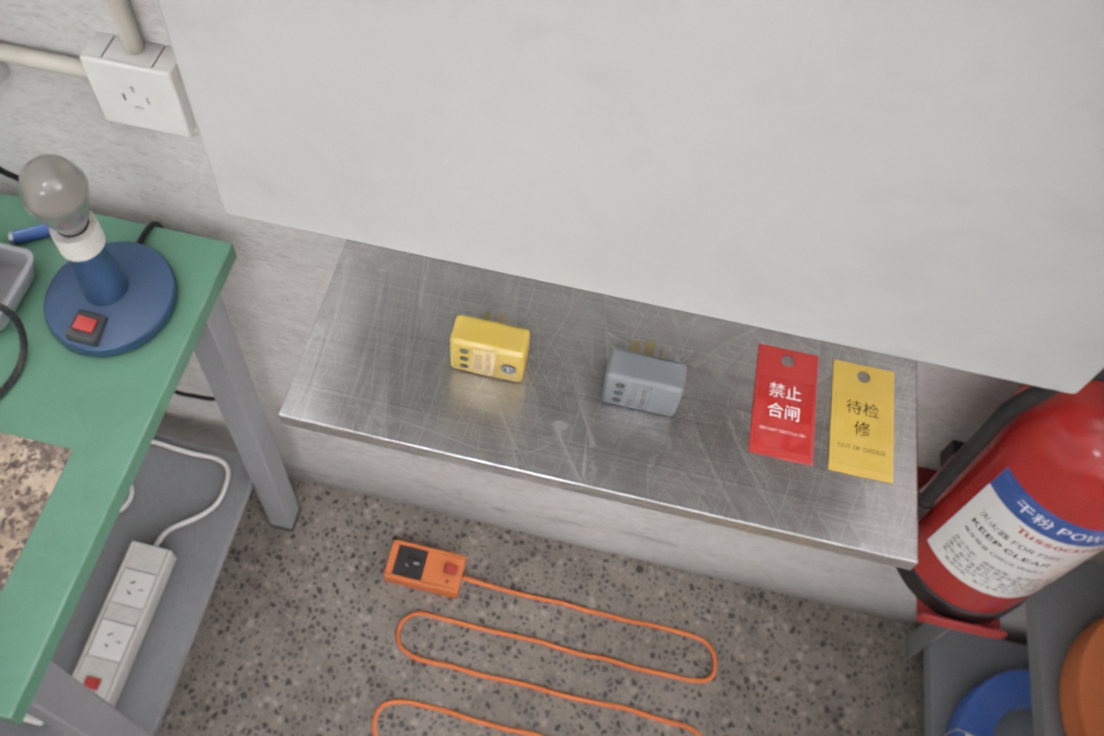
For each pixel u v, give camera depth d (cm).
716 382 95.3
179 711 155.5
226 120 65.8
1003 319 64.1
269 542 170.7
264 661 160.0
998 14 46.4
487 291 100.1
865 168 56.2
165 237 112.0
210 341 119.3
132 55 91.8
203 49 60.8
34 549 92.1
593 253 68.4
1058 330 63.7
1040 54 47.6
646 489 89.1
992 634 111.9
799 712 158.5
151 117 96.2
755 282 66.9
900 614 164.0
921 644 158.1
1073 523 89.8
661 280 69.1
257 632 162.4
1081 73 47.9
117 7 87.3
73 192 89.8
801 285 66.0
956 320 65.3
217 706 156.1
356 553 170.2
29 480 95.7
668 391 89.2
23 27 95.4
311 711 156.1
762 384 95.1
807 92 52.7
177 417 166.7
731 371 96.0
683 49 52.3
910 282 63.2
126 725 115.4
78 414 99.7
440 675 159.7
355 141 64.5
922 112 52.0
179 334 105.2
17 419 99.2
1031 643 124.1
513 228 68.2
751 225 62.3
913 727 157.9
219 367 124.6
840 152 55.6
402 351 96.0
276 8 56.6
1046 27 46.4
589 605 166.7
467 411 92.7
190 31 59.7
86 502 94.7
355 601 165.7
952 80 50.0
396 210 69.6
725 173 59.1
